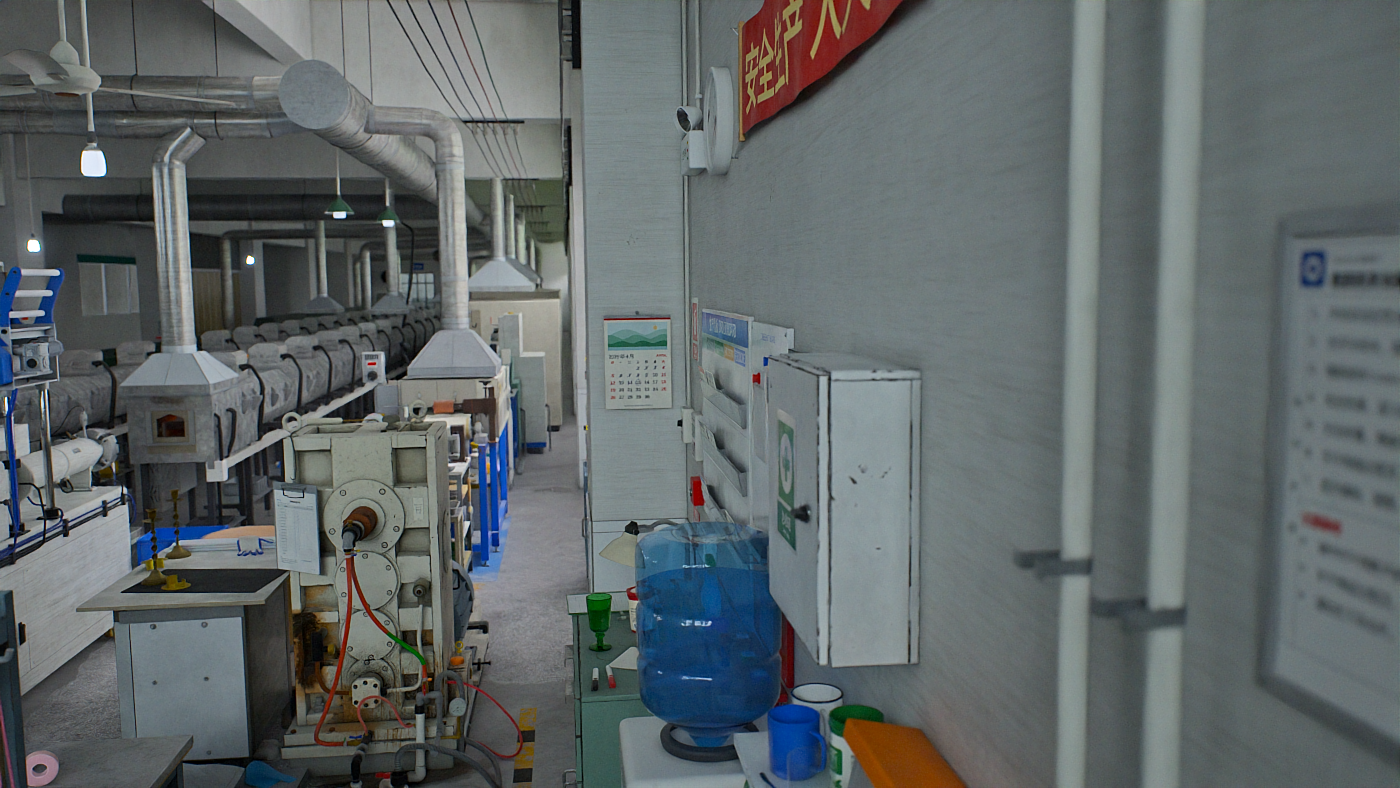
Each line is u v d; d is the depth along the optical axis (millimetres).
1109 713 963
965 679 1316
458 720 4026
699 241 3809
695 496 3826
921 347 1451
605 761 2793
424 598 4130
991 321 1210
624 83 4200
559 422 13647
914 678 1514
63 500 5444
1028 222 1108
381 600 4136
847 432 1446
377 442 4096
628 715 2789
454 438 5864
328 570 4121
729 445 3098
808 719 1725
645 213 4258
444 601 4289
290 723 4597
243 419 7715
